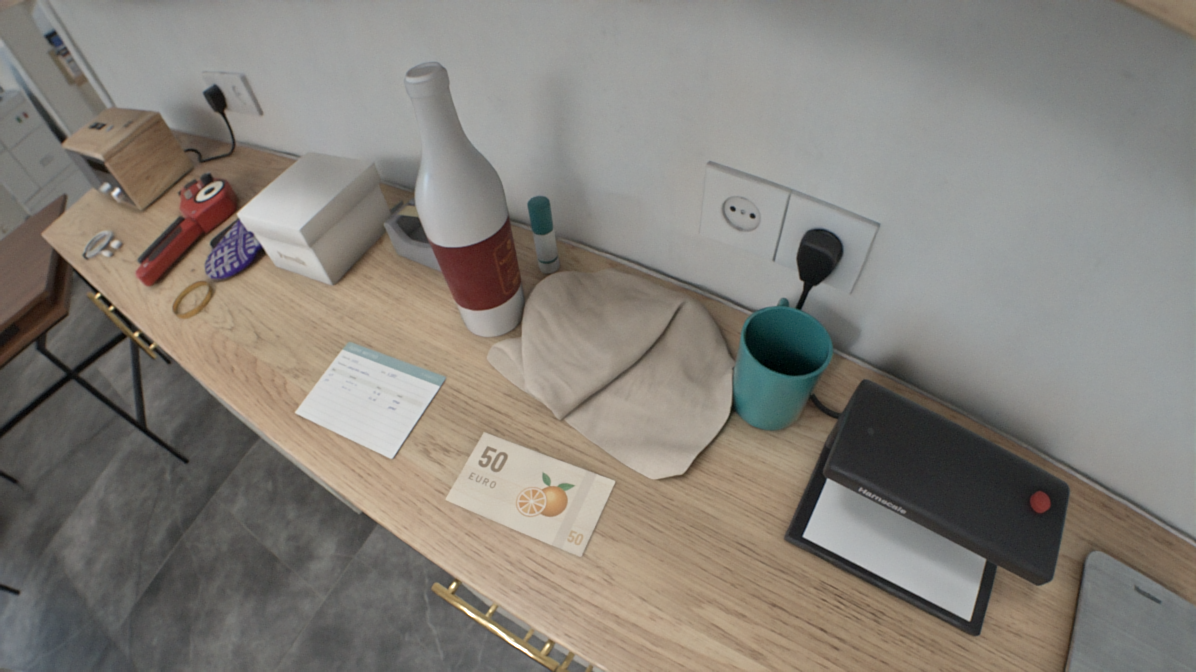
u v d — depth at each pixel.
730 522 0.466
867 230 0.422
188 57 0.697
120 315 1.470
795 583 0.439
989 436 0.503
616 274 0.594
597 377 0.517
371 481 0.490
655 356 0.549
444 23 0.455
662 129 0.457
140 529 1.410
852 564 0.433
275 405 0.536
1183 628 0.376
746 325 0.452
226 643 1.251
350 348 0.567
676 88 0.414
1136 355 0.356
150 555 1.369
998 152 0.314
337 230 0.589
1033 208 0.329
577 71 0.444
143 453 1.549
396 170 0.709
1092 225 0.308
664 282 0.604
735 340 0.562
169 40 0.676
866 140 0.366
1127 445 0.425
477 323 0.547
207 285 0.642
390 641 1.271
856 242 0.438
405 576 1.354
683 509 0.473
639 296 0.568
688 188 0.500
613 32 0.393
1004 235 0.360
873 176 0.388
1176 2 0.069
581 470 0.491
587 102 0.469
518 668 1.244
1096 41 0.219
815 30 0.316
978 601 0.412
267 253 0.625
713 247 0.547
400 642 1.270
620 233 0.602
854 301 0.503
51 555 1.356
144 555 1.368
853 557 0.435
